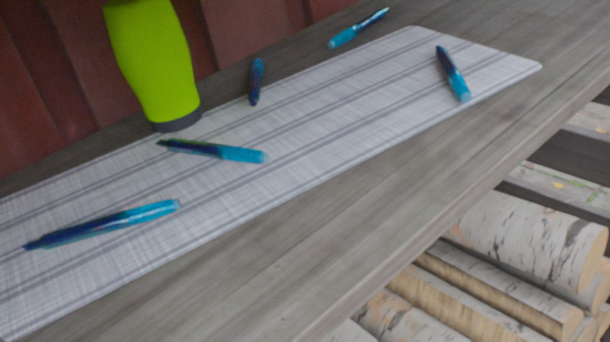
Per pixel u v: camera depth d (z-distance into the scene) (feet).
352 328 2.323
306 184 1.457
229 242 1.322
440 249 3.062
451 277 3.008
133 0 1.650
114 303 1.219
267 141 1.683
